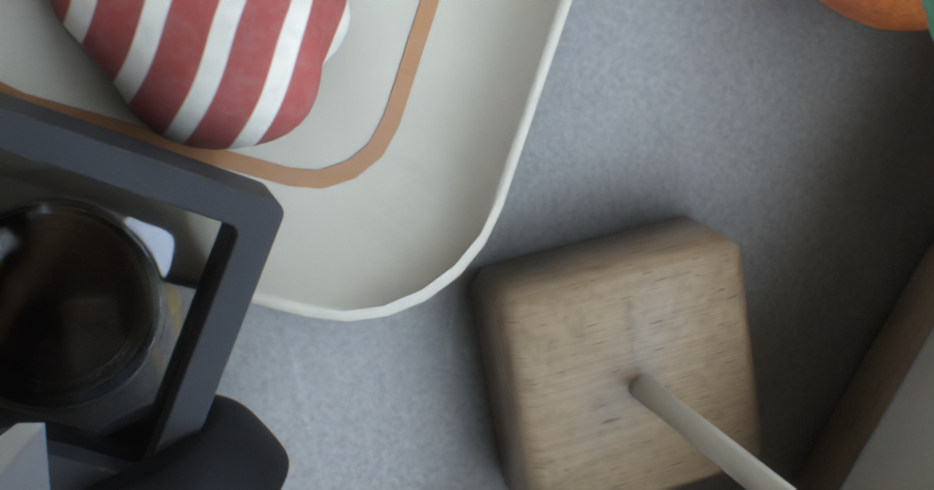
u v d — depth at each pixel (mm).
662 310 322
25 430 190
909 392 332
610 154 340
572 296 315
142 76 282
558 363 318
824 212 361
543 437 321
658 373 326
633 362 323
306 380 331
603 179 341
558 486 325
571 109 334
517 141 313
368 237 319
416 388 340
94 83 297
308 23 284
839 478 359
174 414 284
